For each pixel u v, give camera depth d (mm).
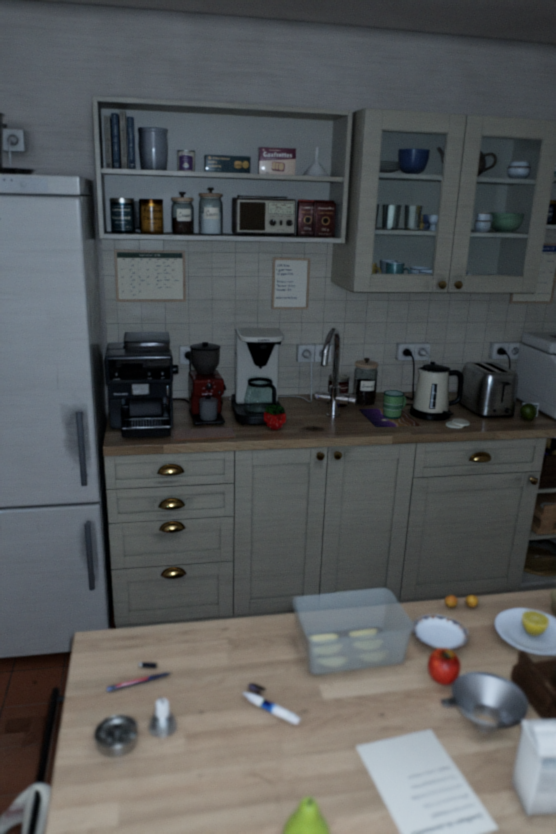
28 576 2502
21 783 2096
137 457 2505
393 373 3241
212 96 2683
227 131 2719
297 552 2788
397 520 2822
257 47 2654
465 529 2915
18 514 2413
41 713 2385
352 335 3136
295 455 2629
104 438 2532
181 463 2556
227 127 2714
